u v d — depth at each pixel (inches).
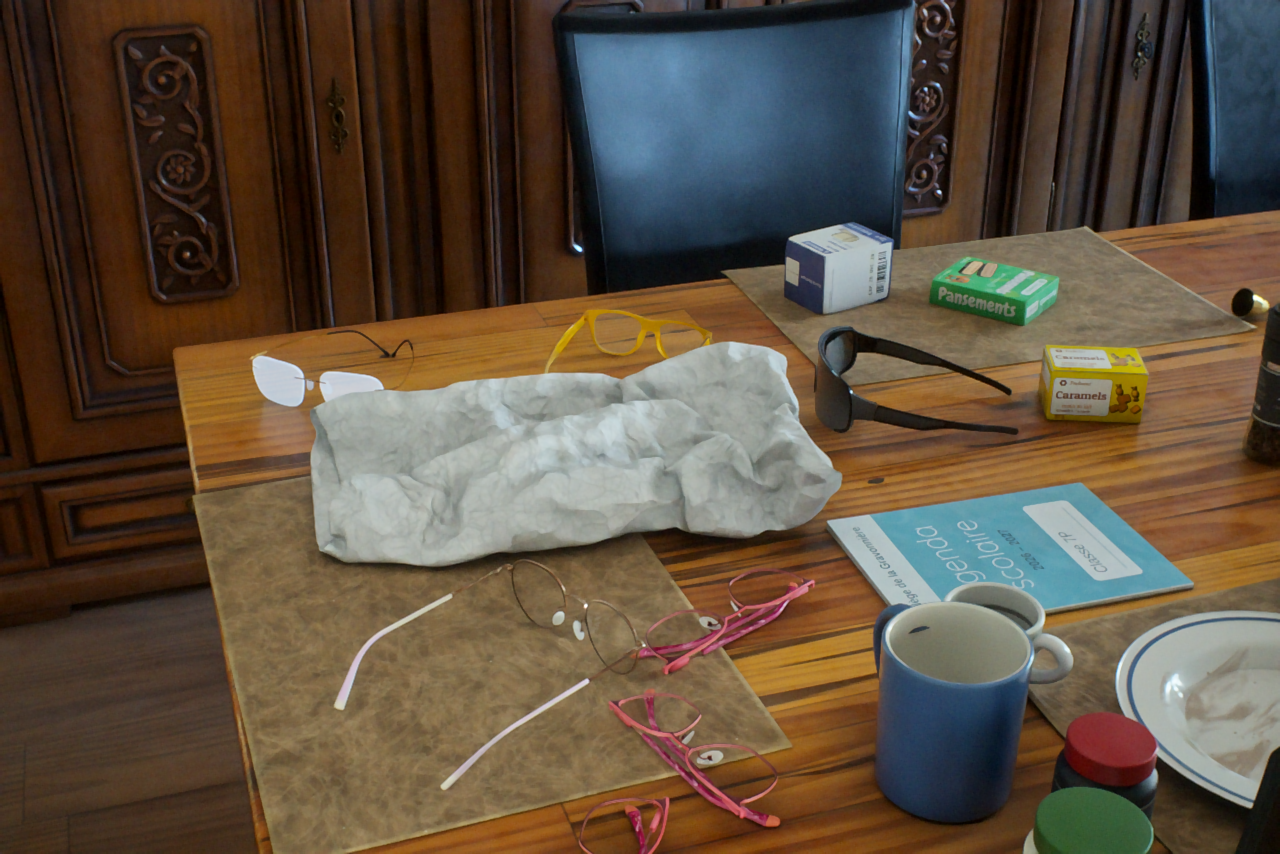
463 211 91.35
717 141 70.36
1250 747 35.52
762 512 44.21
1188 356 55.78
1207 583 42.31
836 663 39.00
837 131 71.88
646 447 45.67
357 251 90.31
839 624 40.55
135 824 77.74
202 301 88.78
